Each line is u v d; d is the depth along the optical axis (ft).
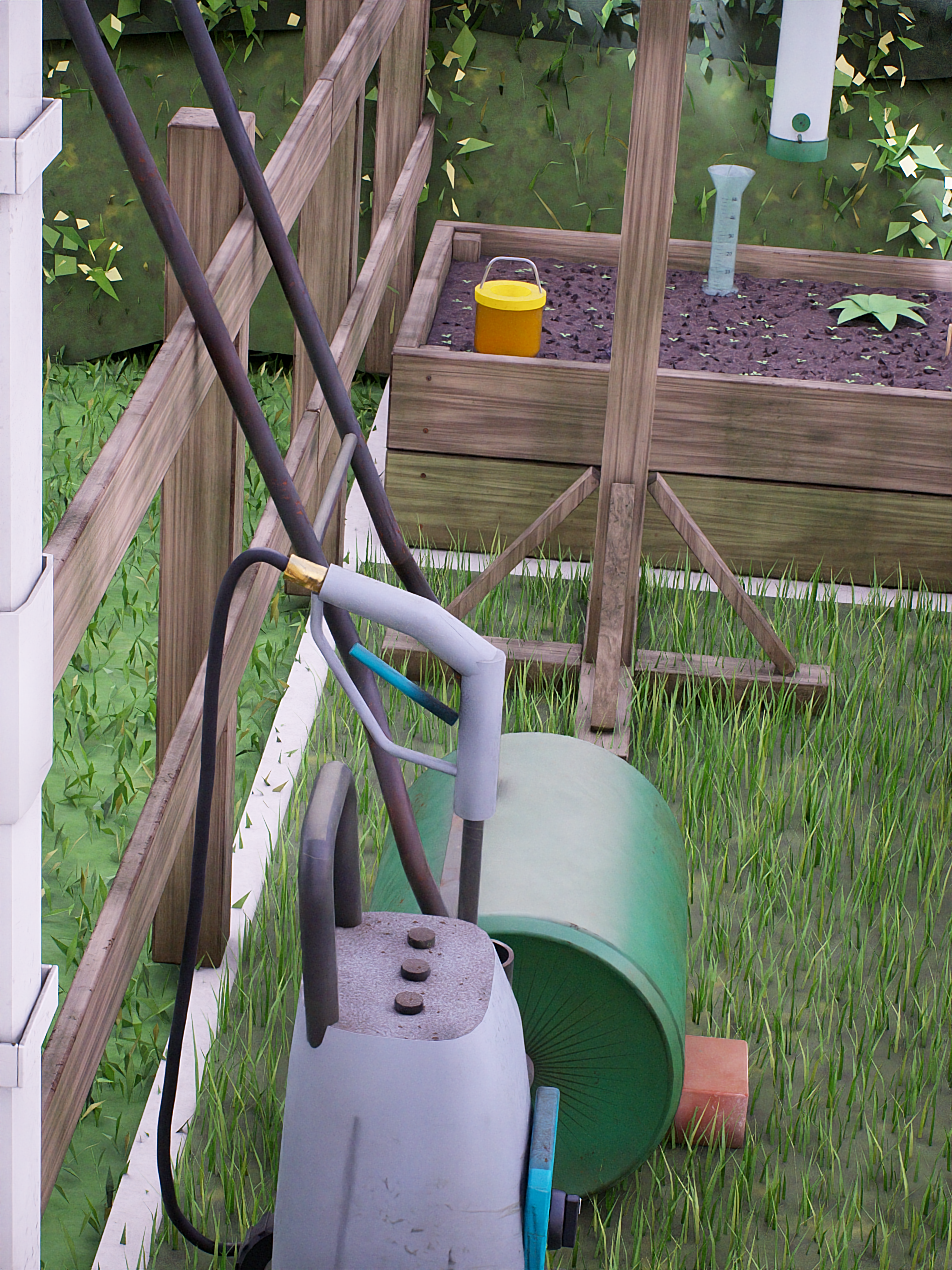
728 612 13.319
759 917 10.777
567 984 8.590
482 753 7.535
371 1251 7.098
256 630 9.917
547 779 9.362
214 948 10.188
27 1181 4.426
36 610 4.035
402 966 7.231
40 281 3.942
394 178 15.993
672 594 13.592
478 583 12.411
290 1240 7.182
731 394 13.582
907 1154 9.257
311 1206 7.105
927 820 11.608
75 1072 7.054
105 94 7.648
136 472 7.179
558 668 12.467
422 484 13.880
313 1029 7.006
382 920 7.492
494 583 12.404
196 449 9.451
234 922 10.539
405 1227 7.073
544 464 13.795
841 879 11.096
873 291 15.619
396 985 7.195
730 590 12.333
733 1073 9.359
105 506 6.787
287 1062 9.652
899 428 13.585
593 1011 8.619
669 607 13.487
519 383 13.641
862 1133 9.470
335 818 6.959
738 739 11.709
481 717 7.492
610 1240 8.835
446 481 13.864
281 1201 7.227
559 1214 7.436
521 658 12.474
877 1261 8.822
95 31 7.596
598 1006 8.611
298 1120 7.086
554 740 9.637
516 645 12.600
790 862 11.122
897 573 13.873
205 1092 9.454
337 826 6.976
